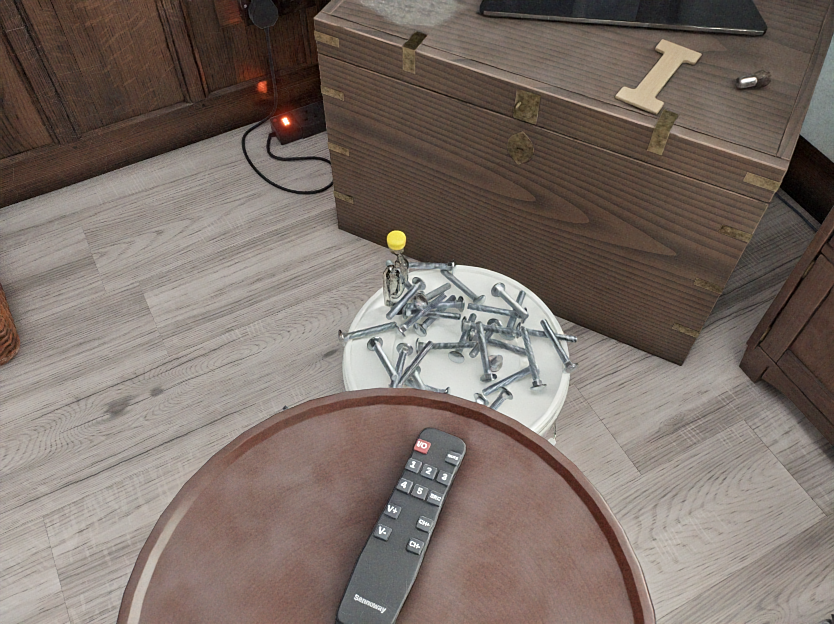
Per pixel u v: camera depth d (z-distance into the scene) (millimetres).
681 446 1281
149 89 1560
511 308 1034
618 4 1164
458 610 588
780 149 1002
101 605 1136
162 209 1586
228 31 1550
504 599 592
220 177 1639
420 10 1176
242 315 1434
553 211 1231
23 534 1197
